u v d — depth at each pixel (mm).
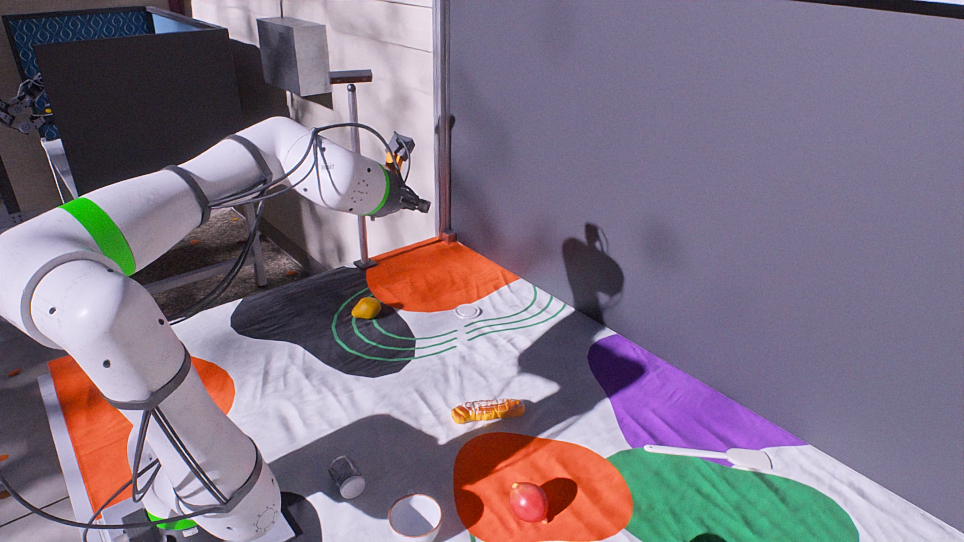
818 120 1125
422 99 2301
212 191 905
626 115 1465
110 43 2629
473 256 2114
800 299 1261
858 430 1245
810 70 1109
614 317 1706
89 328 623
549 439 1350
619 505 1194
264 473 906
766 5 1134
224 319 1742
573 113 1594
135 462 725
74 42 2542
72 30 3685
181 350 734
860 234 1128
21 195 4017
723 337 1441
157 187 843
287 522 1133
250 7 3259
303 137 986
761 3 1139
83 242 754
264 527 922
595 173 1599
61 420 1369
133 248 805
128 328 647
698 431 1379
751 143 1242
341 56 2663
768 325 1338
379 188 1038
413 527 1134
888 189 1067
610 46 1439
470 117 1935
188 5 4061
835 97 1090
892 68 1005
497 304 1842
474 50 1821
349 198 975
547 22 1567
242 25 3428
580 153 1618
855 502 1204
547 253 1846
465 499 1201
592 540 1122
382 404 1440
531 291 1913
